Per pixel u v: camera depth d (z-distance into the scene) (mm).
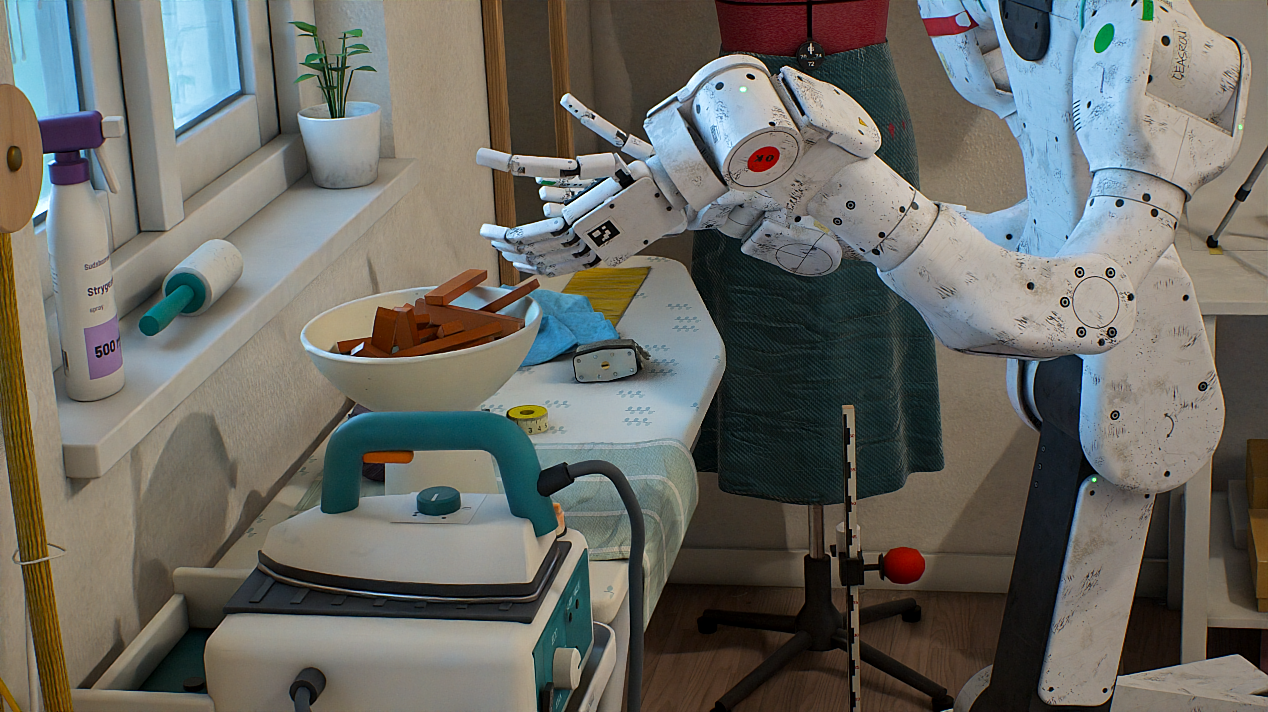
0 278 1566
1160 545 4103
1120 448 2481
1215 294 3377
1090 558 2573
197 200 2493
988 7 2528
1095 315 2112
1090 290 2112
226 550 2304
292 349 2492
